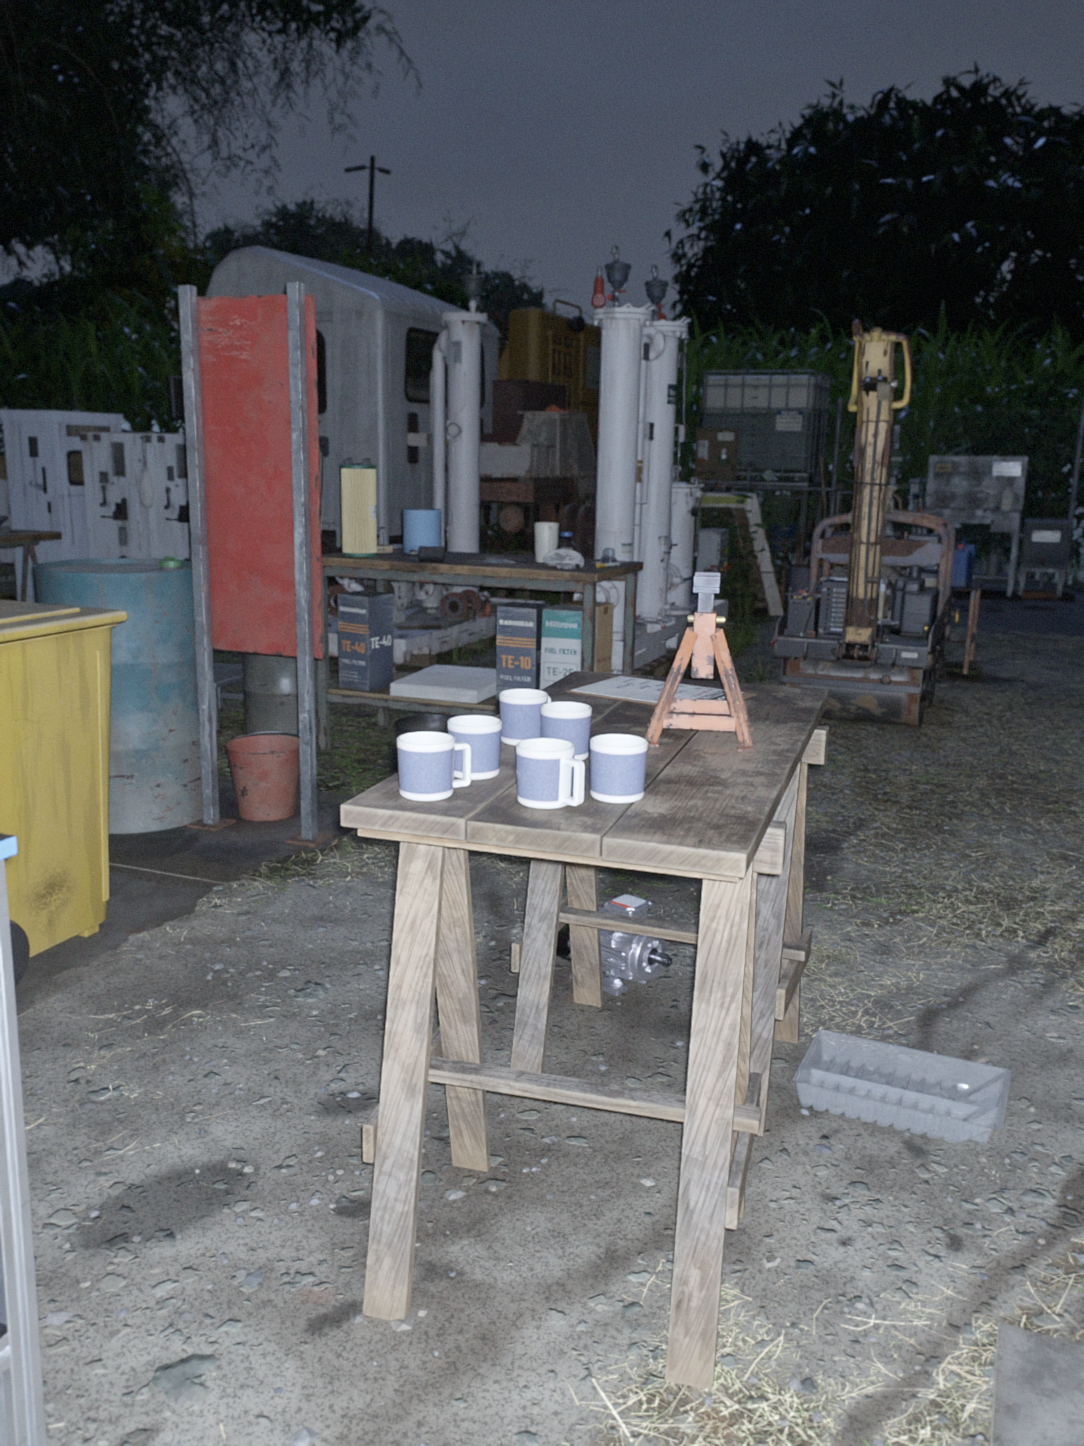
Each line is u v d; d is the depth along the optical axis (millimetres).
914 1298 1969
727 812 1734
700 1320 1773
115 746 4116
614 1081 2614
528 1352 1833
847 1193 2240
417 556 5294
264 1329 1871
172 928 3378
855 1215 2176
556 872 2577
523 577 4838
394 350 9527
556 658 4922
